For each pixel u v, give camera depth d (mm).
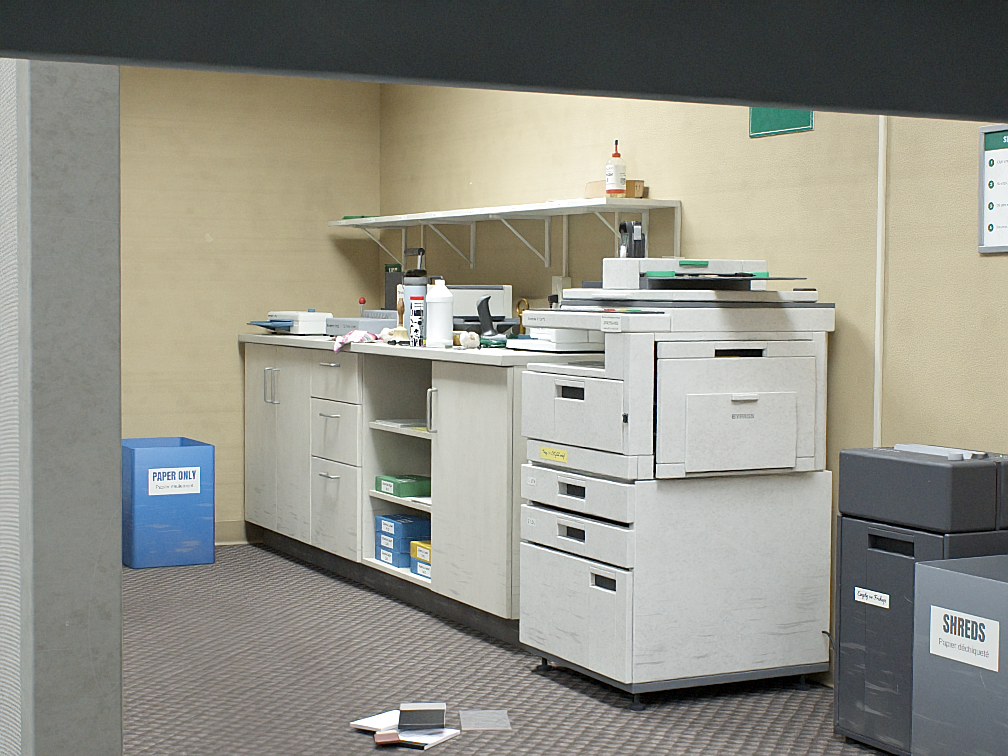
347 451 6177
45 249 1095
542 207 5580
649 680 4403
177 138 7042
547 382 4711
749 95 205
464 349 5464
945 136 4278
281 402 6785
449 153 6824
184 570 6551
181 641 5240
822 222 4720
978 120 222
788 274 4861
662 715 4370
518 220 6311
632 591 4367
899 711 3923
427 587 5630
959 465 3774
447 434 5427
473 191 6638
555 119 6050
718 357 4531
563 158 6004
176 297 7072
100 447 1117
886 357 4491
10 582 1166
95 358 1112
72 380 1106
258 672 4825
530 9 191
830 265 4692
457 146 6758
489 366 5157
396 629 5448
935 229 4316
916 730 3659
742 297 4474
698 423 4386
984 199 4154
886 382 4493
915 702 3660
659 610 4406
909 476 3876
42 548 1103
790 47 207
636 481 4358
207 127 7096
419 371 6178
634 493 4357
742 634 4526
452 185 6804
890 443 4483
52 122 1093
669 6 199
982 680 3478
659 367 4352
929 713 3621
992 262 4139
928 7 216
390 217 6677
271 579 6364
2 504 1186
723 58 203
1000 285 4117
